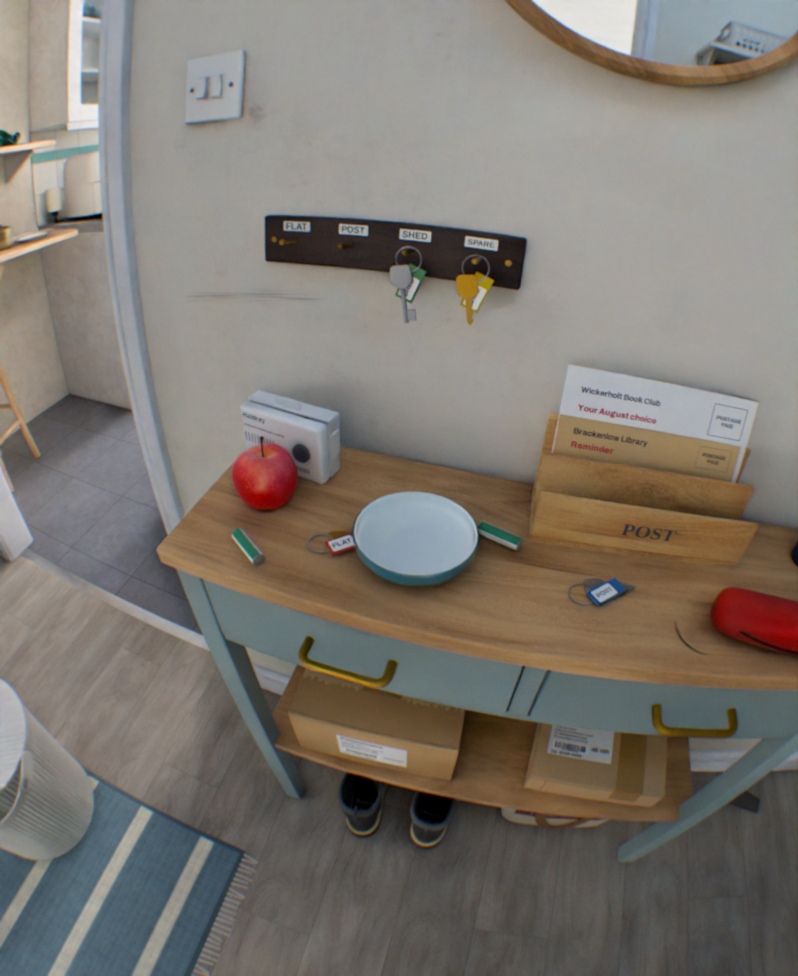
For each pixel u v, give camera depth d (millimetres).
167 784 823
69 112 1422
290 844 776
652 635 435
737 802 870
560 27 368
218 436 723
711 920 642
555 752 704
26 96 1377
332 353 615
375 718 667
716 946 589
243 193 529
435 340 581
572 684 441
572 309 532
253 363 645
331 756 714
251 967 529
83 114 1498
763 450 563
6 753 523
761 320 489
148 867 645
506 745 768
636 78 396
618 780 657
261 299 596
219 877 673
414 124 463
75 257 1758
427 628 429
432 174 487
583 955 608
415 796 775
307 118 474
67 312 1917
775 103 372
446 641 424
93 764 802
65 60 1296
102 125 488
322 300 582
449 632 427
